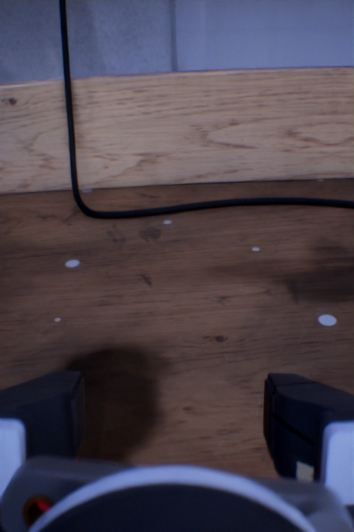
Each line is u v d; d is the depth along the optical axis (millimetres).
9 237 515
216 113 559
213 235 498
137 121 563
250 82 546
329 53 750
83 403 179
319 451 111
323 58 753
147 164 582
